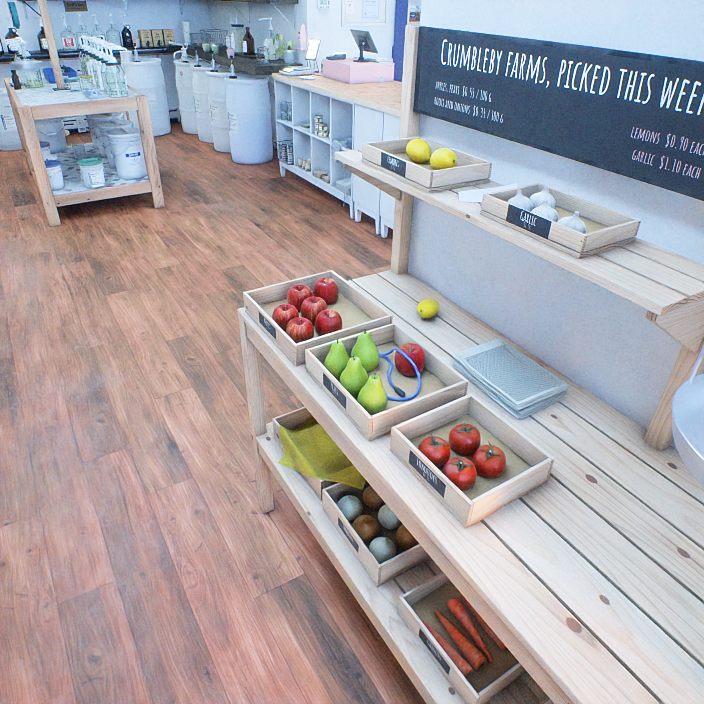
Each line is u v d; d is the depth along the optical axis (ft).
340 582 6.173
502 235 3.625
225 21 23.045
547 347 4.809
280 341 4.787
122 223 15.044
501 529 3.301
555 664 2.631
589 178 3.993
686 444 1.956
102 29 22.534
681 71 3.099
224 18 23.049
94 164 14.732
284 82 16.688
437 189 4.233
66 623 5.666
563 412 4.228
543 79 3.907
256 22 20.622
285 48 18.348
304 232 14.739
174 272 12.583
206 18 24.386
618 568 3.085
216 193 17.293
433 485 3.471
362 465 3.932
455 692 3.985
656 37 3.306
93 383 9.086
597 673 2.595
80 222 15.063
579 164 4.031
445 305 5.595
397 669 5.381
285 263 13.101
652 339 3.915
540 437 3.987
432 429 3.965
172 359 9.714
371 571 4.700
